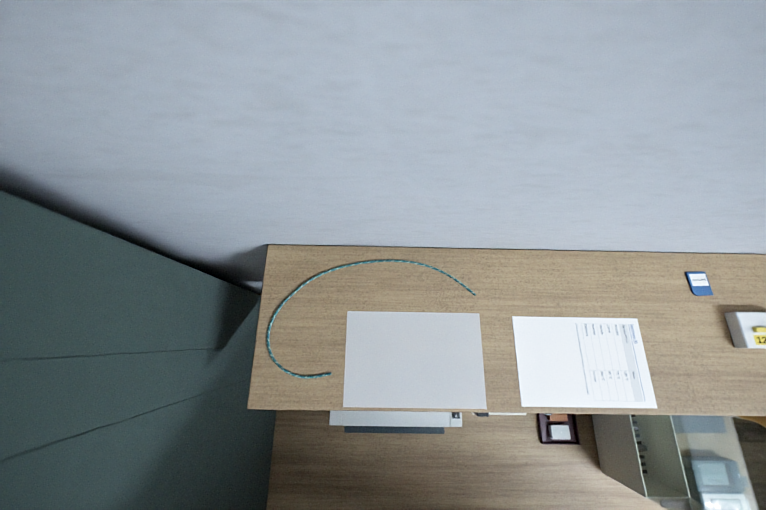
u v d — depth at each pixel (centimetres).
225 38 13.1
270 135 19.3
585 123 17.8
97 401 25.6
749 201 27.2
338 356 37.4
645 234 35.8
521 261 41.3
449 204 28.7
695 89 15.3
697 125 17.8
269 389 36.2
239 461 54.8
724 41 12.9
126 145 20.6
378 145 20.2
